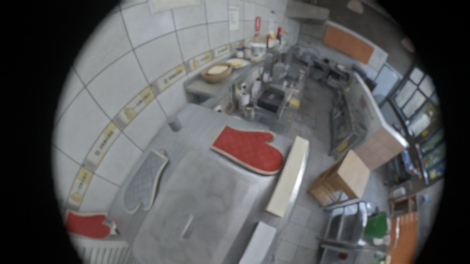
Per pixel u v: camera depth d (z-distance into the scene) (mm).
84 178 204
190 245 295
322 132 2513
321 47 2932
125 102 335
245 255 268
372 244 708
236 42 813
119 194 359
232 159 462
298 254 1349
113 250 309
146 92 418
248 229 353
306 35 2831
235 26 670
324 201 1675
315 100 3159
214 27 530
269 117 1385
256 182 414
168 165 452
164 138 521
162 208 345
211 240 311
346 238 1013
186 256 274
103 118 257
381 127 1042
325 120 2736
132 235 285
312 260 1277
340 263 1031
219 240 313
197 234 316
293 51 1581
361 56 2143
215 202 373
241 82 1267
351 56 2531
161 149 489
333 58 3016
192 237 309
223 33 630
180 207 355
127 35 173
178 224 334
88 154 219
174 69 498
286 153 498
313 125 2604
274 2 811
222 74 604
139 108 420
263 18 887
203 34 506
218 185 402
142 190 363
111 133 318
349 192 1071
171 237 299
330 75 3529
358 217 900
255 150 470
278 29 1344
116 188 396
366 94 1501
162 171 437
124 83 289
